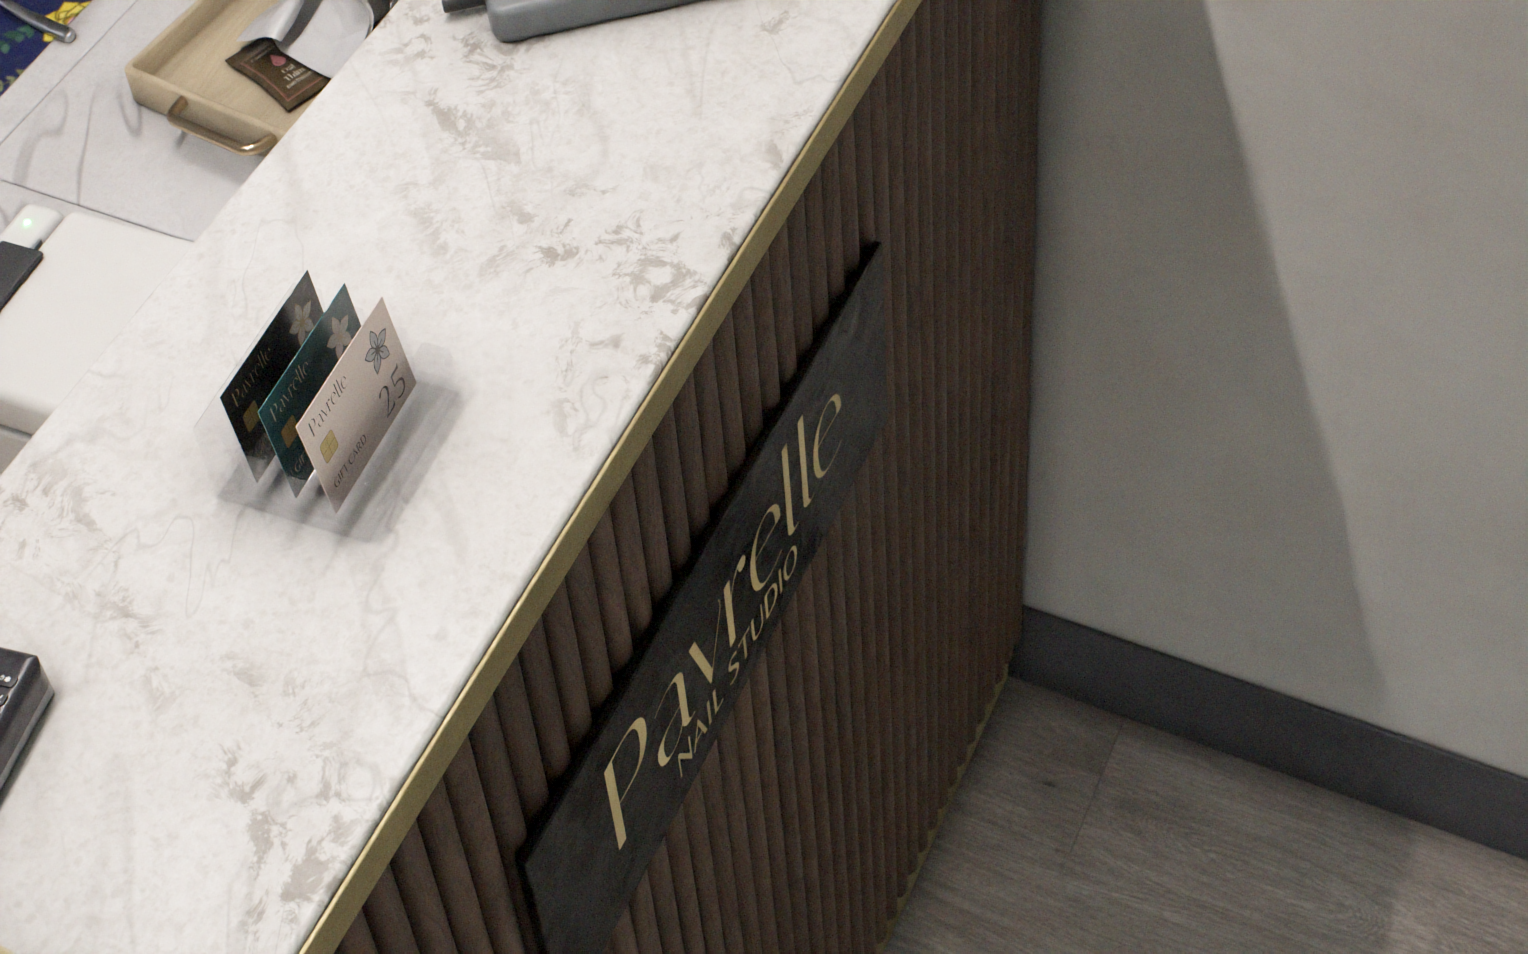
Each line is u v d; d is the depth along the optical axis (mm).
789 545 1440
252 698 969
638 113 1209
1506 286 1688
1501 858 2137
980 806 2221
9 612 1011
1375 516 1922
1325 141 1676
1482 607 1935
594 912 1282
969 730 2153
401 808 937
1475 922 2094
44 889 911
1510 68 1556
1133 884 2151
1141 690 2233
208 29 1617
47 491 1059
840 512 1574
